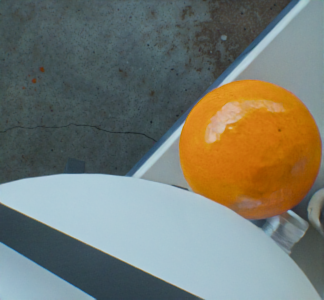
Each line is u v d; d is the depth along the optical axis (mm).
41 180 54
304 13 237
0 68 1126
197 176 186
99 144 1149
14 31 1115
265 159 168
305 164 174
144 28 1113
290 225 226
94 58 1122
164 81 1129
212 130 178
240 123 172
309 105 243
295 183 175
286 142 169
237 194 176
